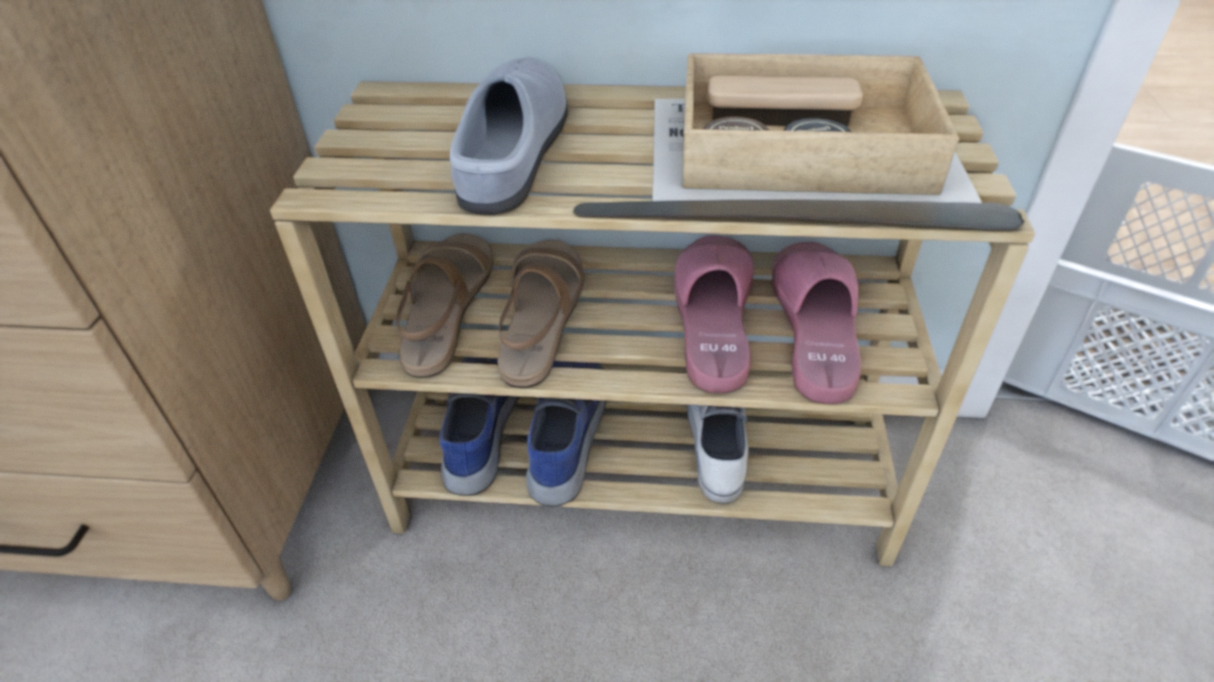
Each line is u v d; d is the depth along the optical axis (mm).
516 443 1106
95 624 1033
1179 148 1812
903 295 986
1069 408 1254
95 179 646
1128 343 1356
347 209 742
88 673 985
